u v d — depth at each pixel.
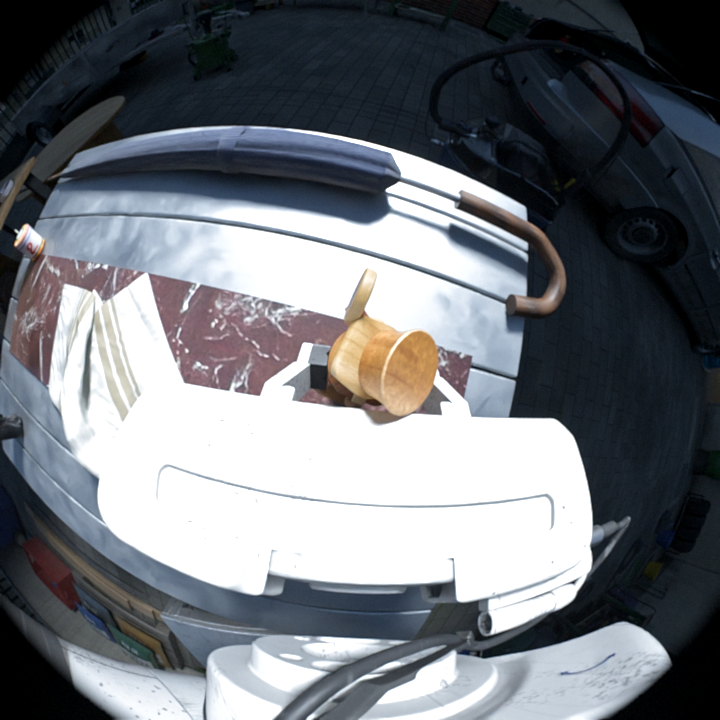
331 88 1.026
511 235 0.268
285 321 0.226
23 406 0.162
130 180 0.211
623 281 1.223
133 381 0.198
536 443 0.097
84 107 0.721
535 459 0.091
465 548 0.065
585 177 0.631
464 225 0.260
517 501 0.080
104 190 0.203
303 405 0.103
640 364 1.204
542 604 0.053
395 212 0.250
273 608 0.202
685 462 1.434
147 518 0.053
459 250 0.256
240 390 0.217
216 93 0.935
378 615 0.217
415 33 1.239
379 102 1.053
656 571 0.934
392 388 0.093
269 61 0.999
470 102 1.157
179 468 0.075
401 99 1.076
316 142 0.193
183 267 0.218
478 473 0.086
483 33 1.513
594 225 1.213
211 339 0.216
